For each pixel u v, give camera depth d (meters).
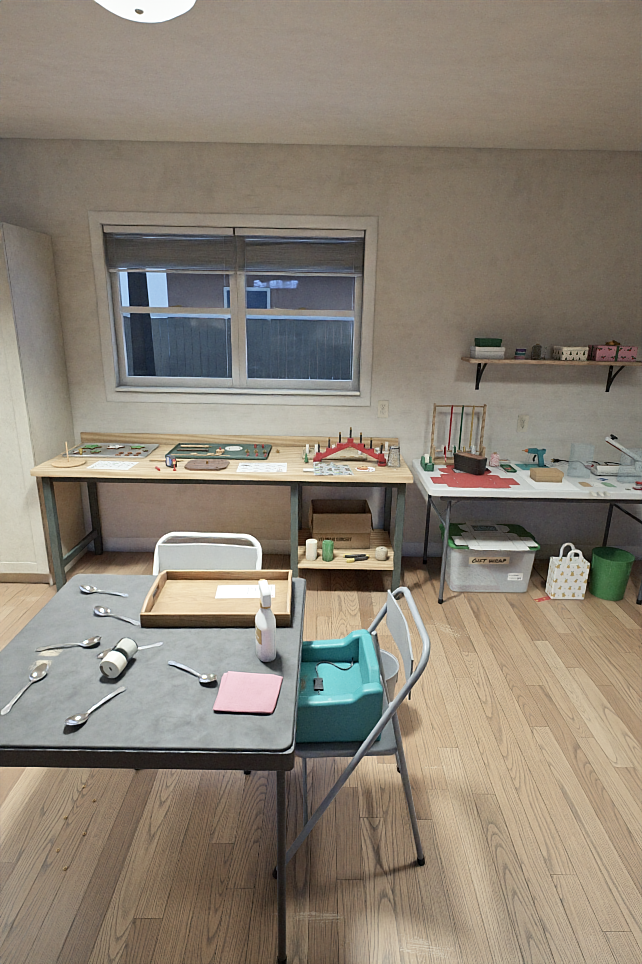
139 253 3.421
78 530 3.810
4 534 3.347
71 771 2.069
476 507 3.881
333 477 3.077
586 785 2.051
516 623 3.133
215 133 3.062
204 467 3.127
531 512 3.892
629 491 3.085
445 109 2.644
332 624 3.087
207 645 1.617
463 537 3.461
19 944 1.502
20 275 3.030
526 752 2.202
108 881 1.673
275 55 2.126
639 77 2.256
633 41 1.967
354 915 1.591
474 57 2.111
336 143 3.198
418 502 3.870
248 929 1.550
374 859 1.756
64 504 3.596
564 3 1.739
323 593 3.429
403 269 3.422
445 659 2.790
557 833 1.857
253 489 3.842
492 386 3.633
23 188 3.290
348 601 3.339
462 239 3.372
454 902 1.632
